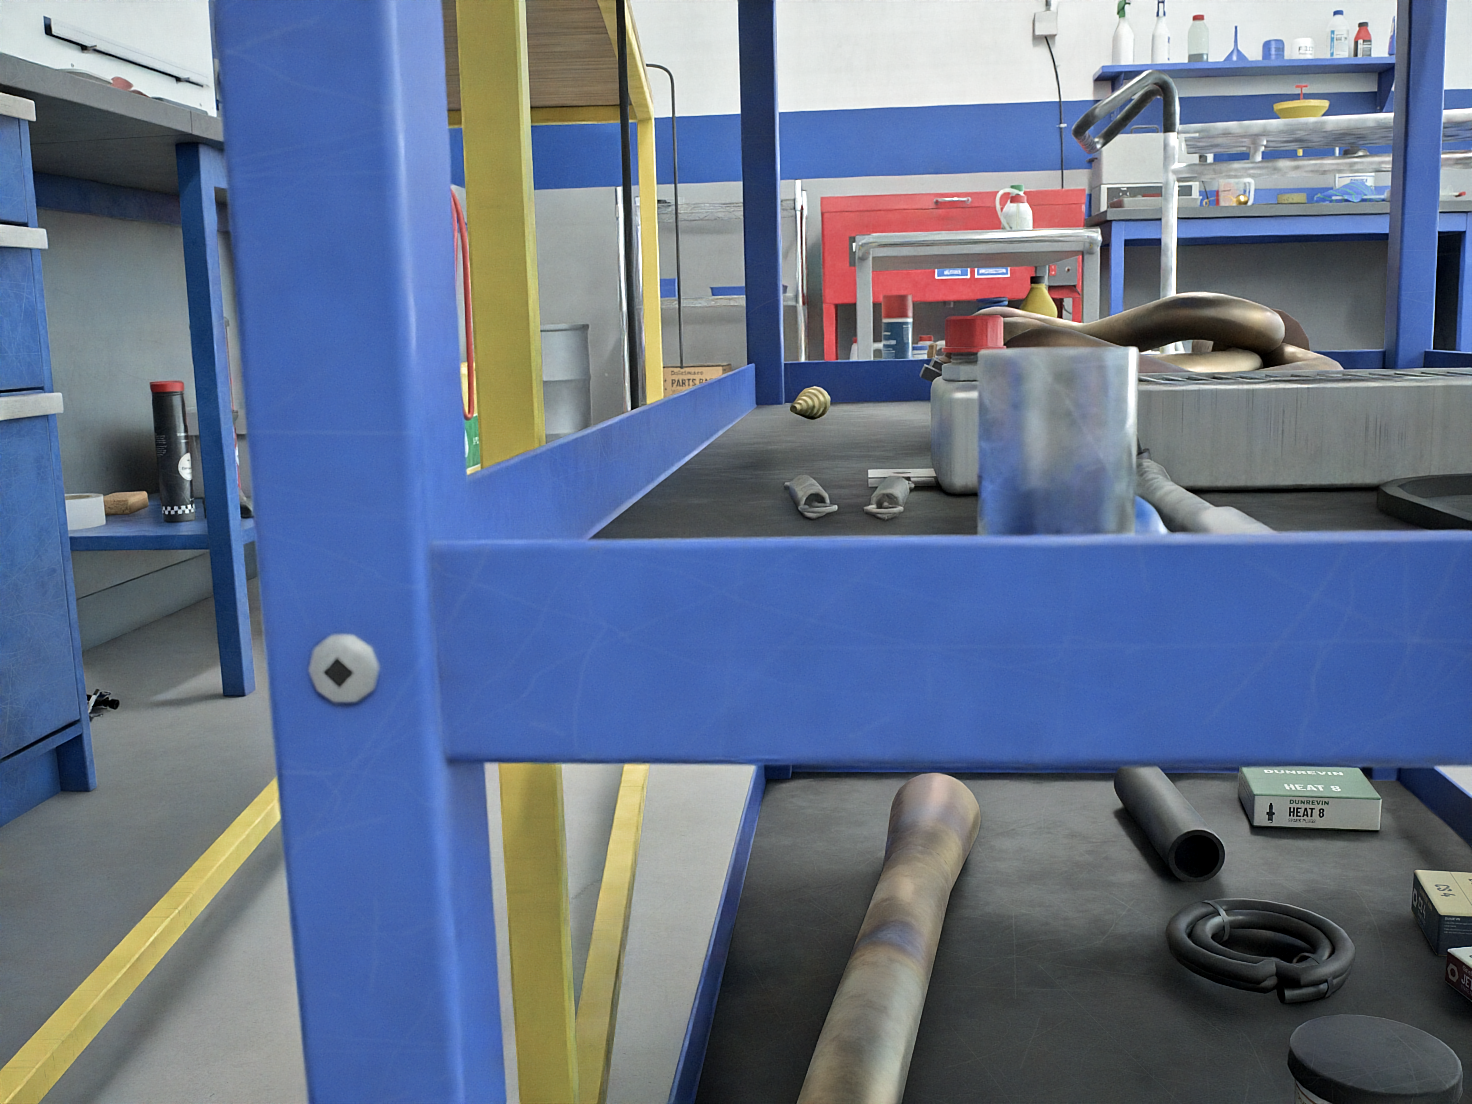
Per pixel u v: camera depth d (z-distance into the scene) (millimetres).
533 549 227
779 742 228
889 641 223
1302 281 4958
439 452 234
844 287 4560
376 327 219
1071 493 261
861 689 225
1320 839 1038
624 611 227
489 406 584
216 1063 1084
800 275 4703
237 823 1249
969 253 2613
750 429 903
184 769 1835
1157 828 1000
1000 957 865
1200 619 217
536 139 5161
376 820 234
